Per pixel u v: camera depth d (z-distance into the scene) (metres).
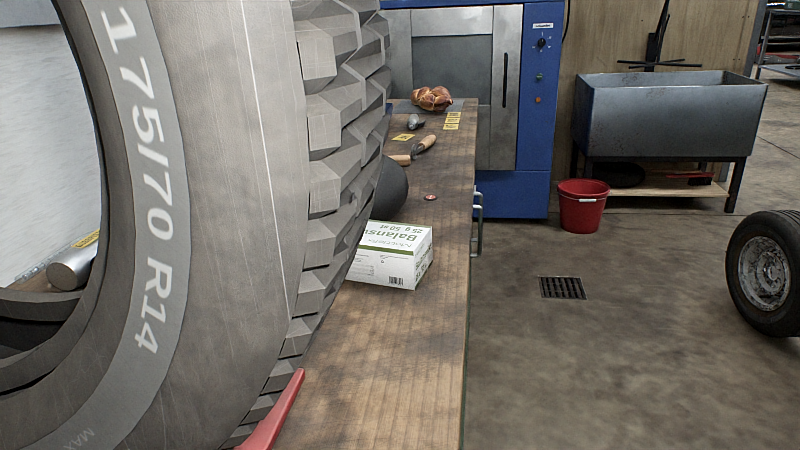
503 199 2.979
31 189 0.816
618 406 1.687
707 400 1.694
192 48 0.174
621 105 2.866
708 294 2.268
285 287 0.222
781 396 1.696
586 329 2.075
